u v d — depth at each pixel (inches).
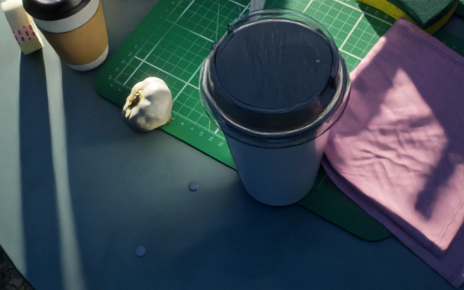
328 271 19.62
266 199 20.22
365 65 22.45
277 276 19.70
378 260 19.62
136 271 20.18
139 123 21.15
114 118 22.90
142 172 21.80
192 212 20.96
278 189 19.17
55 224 21.19
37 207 21.54
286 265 19.84
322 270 19.65
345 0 24.30
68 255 20.63
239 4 24.65
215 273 19.93
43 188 21.86
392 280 19.28
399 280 19.26
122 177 21.78
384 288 19.19
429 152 20.83
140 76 23.50
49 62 24.37
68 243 20.83
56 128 22.94
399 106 21.75
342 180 20.69
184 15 24.64
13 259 20.72
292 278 19.63
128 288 19.94
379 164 20.82
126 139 22.46
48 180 21.98
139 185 21.58
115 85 23.42
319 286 19.43
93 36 22.21
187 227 20.73
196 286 19.79
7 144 22.82
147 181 21.63
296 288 19.47
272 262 19.93
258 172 18.16
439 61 22.44
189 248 20.39
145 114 21.03
